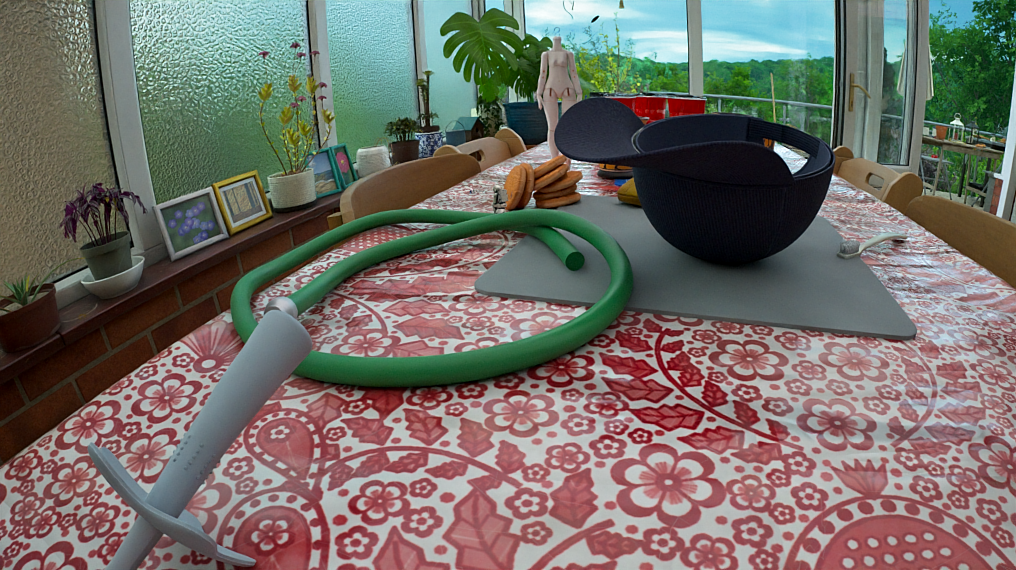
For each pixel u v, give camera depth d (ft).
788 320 0.996
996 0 26.299
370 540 0.552
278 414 0.803
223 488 0.622
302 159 4.742
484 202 2.231
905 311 1.000
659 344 0.972
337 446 0.726
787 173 0.999
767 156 0.949
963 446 0.550
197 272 3.315
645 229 1.684
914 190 2.388
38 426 2.076
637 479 0.632
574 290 1.221
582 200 2.129
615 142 1.219
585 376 0.885
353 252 1.605
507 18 7.780
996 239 1.428
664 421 0.745
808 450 0.630
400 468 0.680
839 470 0.578
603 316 0.997
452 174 3.084
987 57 27.913
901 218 1.788
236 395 0.536
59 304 2.553
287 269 1.532
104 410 0.751
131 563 0.384
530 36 8.516
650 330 1.029
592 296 1.182
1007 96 27.186
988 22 25.475
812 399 0.743
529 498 0.617
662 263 1.366
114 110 2.812
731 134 1.537
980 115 29.337
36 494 0.536
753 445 0.663
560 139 1.102
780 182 1.022
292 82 4.320
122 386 0.828
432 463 0.690
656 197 1.230
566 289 1.230
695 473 0.628
